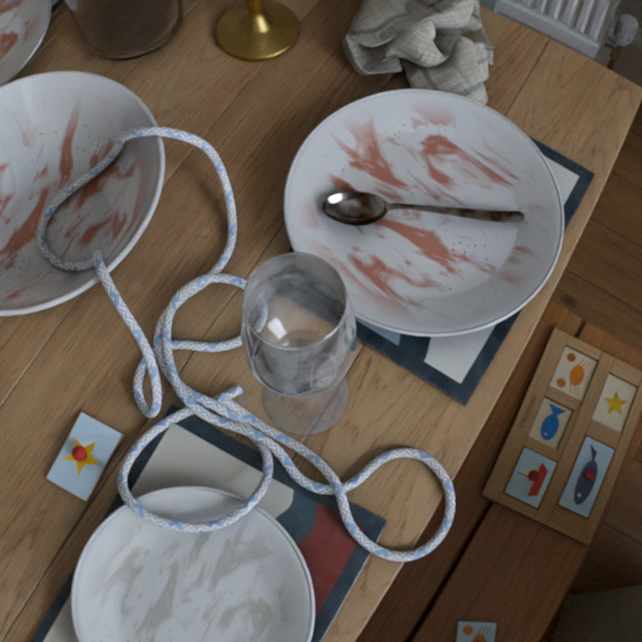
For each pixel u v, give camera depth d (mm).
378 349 694
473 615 891
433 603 903
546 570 908
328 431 673
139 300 722
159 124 796
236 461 660
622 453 950
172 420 666
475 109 762
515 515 936
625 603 959
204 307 718
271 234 744
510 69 816
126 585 615
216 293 723
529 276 695
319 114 795
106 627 597
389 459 657
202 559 623
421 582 909
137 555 624
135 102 689
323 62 822
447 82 779
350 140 760
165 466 659
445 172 752
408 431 671
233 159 777
